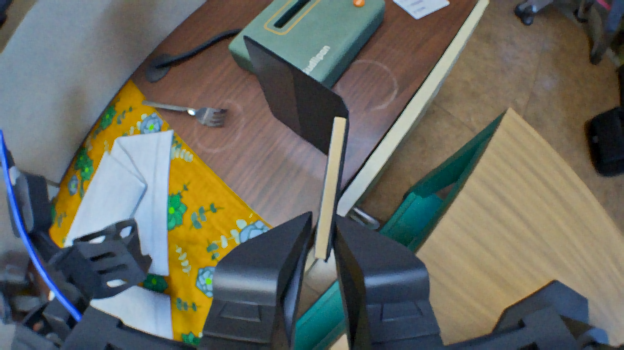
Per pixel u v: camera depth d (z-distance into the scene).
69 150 0.313
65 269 0.120
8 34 0.118
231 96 0.338
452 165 0.440
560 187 0.250
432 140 0.897
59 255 0.121
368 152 0.306
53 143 0.273
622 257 0.205
